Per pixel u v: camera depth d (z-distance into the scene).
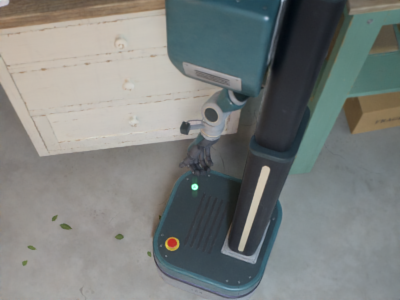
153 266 2.035
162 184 2.118
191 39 0.807
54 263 2.057
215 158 2.136
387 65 1.694
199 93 1.788
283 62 0.868
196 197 1.837
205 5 0.733
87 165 2.155
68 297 2.020
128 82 1.659
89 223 2.091
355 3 1.229
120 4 1.359
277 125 1.035
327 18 0.754
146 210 2.094
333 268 1.999
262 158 1.145
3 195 2.140
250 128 2.162
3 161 2.178
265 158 1.140
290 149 1.121
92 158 2.162
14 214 2.116
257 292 1.990
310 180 2.092
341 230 2.035
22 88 1.666
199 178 1.854
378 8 1.231
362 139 2.126
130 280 2.025
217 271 1.767
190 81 1.720
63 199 2.123
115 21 1.437
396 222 2.032
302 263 2.010
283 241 2.035
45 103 1.752
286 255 2.020
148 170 2.137
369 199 2.061
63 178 2.146
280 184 1.246
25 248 2.078
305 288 1.985
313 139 1.849
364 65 1.698
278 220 1.802
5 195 2.139
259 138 1.107
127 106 1.816
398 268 1.987
